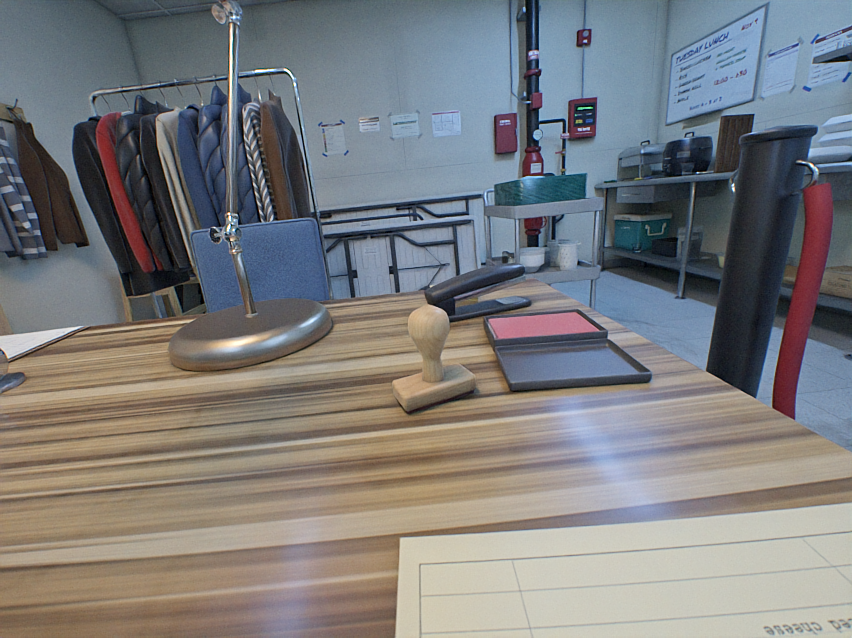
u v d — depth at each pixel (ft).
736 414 0.734
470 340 1.264
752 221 1.434
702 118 9.622
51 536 0.607
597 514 0.547
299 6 9.987
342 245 9.605
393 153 11.250
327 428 0.840
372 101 10.786
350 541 0.547
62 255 7.420
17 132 6.529
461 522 0.559
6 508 0.682
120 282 8.482
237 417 0.926
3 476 0.779
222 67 10.361
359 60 10.447
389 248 9.635
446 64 10.563
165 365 1.328
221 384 1.124
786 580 0.425
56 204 6.948
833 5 6.451
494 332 1.200
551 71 10.718
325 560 0.520
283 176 4.871
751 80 8.146
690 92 9.877
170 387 1.140
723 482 0.577
